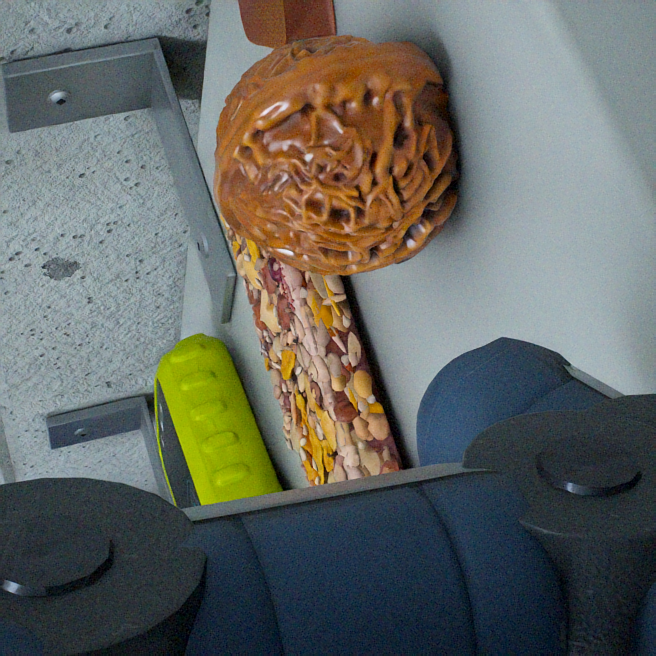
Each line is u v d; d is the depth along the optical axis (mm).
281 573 71
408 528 75
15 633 63
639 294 153
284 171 186
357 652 71
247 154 189
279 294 262
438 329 222
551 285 176
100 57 396
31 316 538
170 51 415
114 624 65
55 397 621
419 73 187
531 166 174
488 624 74
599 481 80
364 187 184
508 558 75
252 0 251
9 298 519
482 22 178
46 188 460
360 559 73
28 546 70
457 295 210
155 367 620
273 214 189
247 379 387
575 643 78
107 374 609
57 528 72
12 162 440
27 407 618
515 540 76
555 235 171
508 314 192
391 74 184
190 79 431
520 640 74
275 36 241
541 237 176
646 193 150
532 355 122
